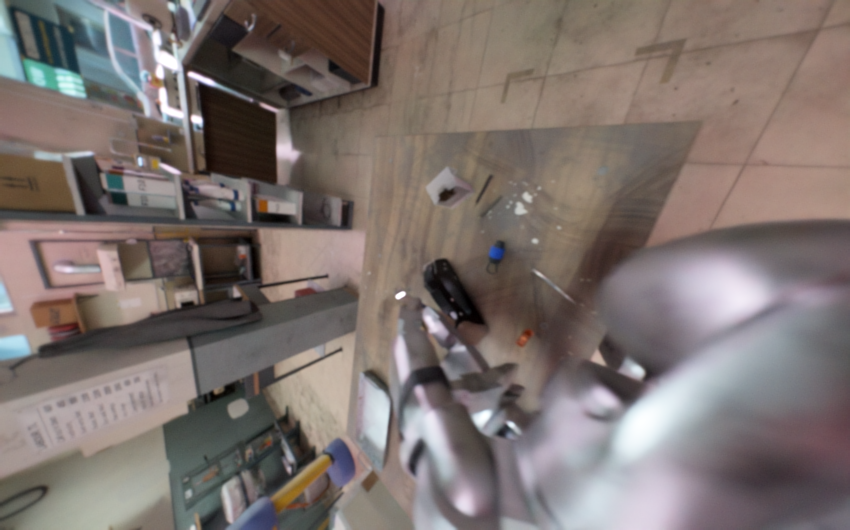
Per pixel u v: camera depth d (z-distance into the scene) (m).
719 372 0.057
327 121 2.269
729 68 0.748
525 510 0.100
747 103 0.734
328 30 1.376
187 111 2.017
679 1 0.796
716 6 0.749
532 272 0.418
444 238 0.532
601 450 0.072
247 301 1.450
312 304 1.895
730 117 0.758
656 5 0.830
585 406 0.082
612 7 0.903
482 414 0.227
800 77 0.672
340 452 2.762
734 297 0.059
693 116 0.807
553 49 1.043
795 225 0.063
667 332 0.072
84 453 1.034
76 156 0.985
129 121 2.900
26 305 2.740
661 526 0.065
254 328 1.463
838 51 0.632
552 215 0.386
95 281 3.090
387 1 1.611
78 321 3.030
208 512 3.097
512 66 1.155
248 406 4.601
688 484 0.060
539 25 1.062
